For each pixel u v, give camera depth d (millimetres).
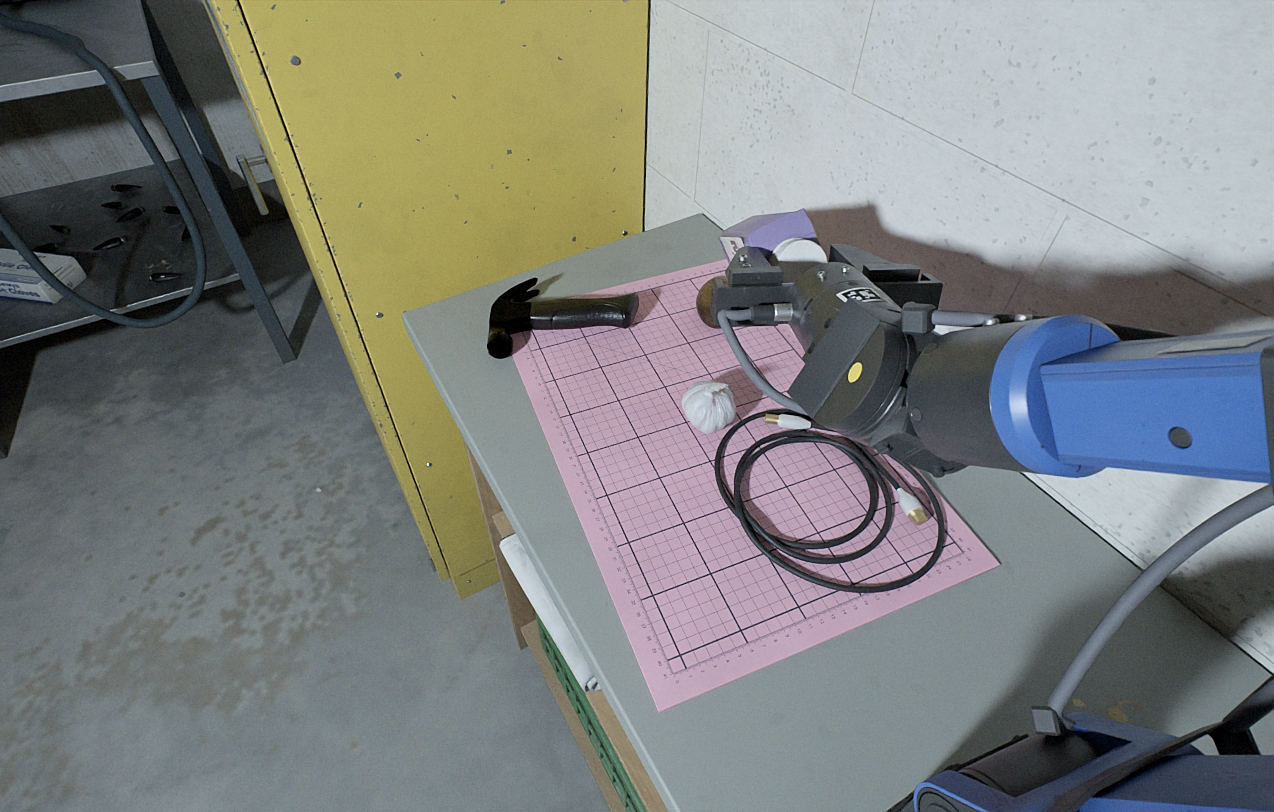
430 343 720
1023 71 477
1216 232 413
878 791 423
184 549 1561
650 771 443
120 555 1550
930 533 551
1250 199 393
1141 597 284
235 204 2384
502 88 800
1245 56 373
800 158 705
